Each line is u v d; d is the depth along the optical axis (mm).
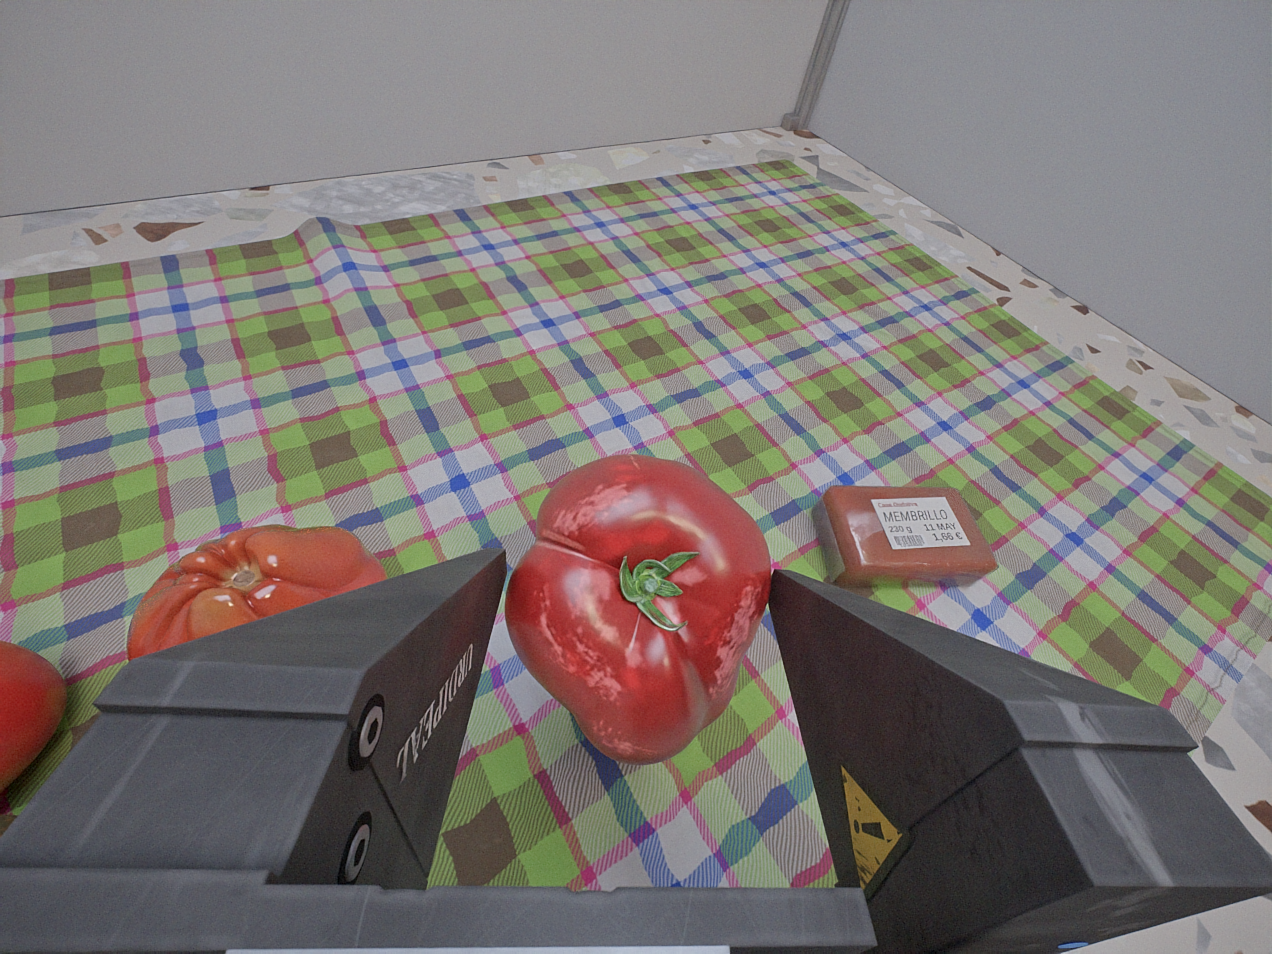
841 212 617
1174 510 393
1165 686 304
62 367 328
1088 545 360
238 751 53
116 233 413
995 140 577
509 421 353
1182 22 437
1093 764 65
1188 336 504
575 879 213
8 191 398
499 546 297
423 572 109
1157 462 424
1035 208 570
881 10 626
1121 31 468
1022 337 508
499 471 328
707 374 411
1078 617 324
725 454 363
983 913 68
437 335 394
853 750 103
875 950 90
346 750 57
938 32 585
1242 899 60
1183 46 441
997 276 578
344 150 495
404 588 95
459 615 101
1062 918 65
